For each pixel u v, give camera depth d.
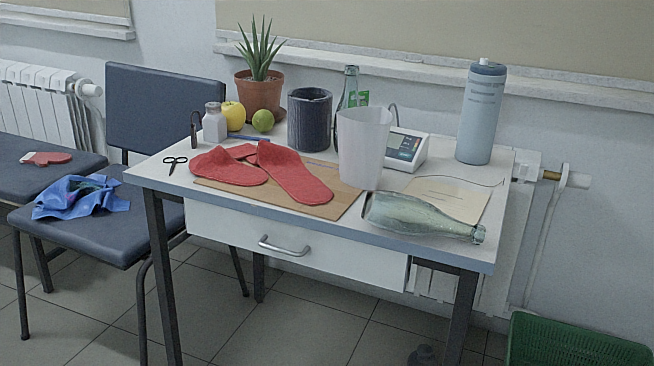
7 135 2.031
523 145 1.460
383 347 1.666
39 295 1.830
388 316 1.802
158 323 1.725
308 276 1.980
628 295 1.522
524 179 1.383
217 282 1.936
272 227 1.018
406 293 1.830
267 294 1.884
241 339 1.673
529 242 1.575
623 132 1.345
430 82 1.439
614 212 1.439
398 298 1.854
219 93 1.491
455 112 1.497
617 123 1.342
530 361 1.564
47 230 1.383
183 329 1.704
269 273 1.999
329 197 1.012
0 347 1.602
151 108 1.605
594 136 1.377
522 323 1.539
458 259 0.869
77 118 2.031
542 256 1.577
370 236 0.920
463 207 1.011
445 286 1.624
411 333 1.730
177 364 1.378
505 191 1.091
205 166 1.099
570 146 1.411
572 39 1.286
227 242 1.085
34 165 1.794
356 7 1.464
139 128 1.645
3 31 2.084
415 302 1.831
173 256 2.077
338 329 1.733
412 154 1.157
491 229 0.947
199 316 1.764
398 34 1.449
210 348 1.632
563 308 1.623
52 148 1.933
